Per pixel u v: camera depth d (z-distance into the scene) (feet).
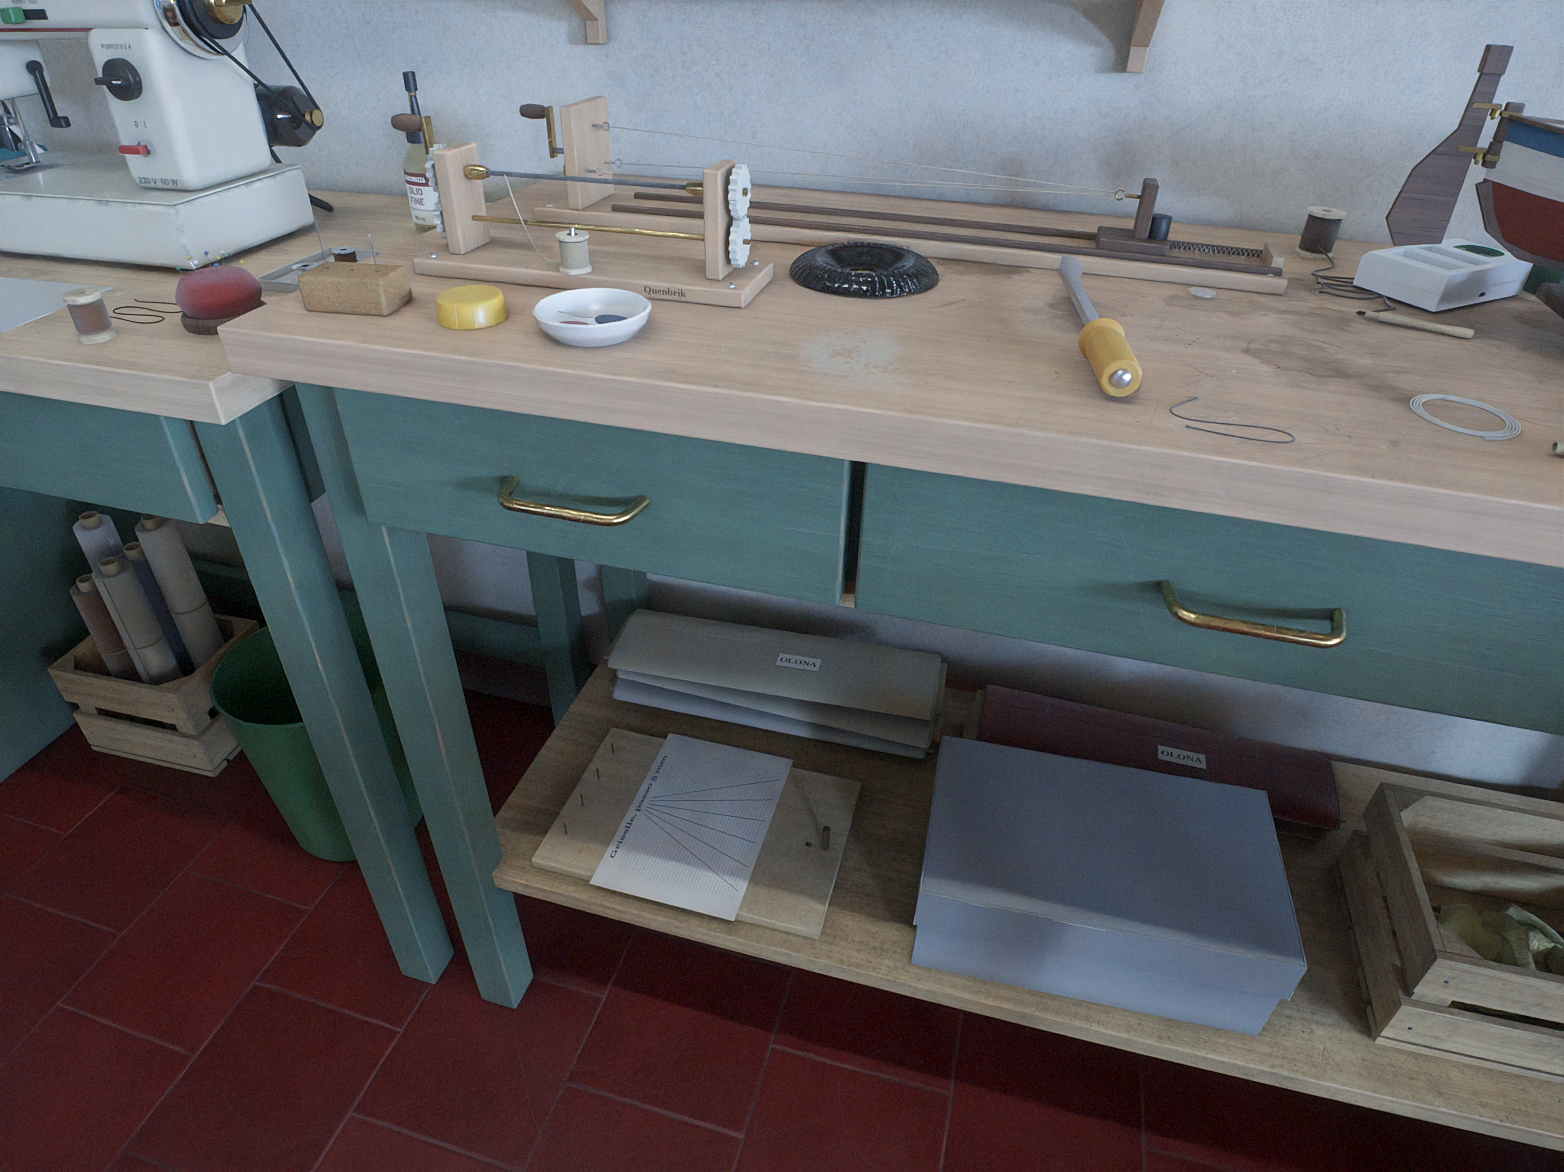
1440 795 2.838
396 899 3.201
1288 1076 2.541
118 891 3.789
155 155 2.506
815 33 2.743
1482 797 3.396
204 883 3.838
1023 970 2.707
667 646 3.618
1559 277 2.170
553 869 3.058
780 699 3.533
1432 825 2.891
